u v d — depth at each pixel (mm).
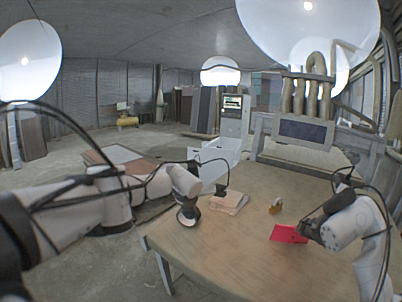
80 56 5627
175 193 518
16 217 67
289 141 1481
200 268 483
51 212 115
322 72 1113
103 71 7154
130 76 8692
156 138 6201
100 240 1429
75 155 4008
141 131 7615
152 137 6361
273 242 589
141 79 9402
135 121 8652
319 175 1376
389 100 1421
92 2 2043
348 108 1241
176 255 537
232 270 473
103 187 232
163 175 407
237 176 1221
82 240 1353
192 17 3741
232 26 4231
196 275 473
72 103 6239
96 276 990
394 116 1214
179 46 6515
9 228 56
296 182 1118
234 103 4031
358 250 415
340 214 203
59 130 5987
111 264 1170
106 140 5811
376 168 1726
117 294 883
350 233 165
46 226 101
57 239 111
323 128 1288
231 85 7770
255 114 1878
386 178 1416
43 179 2432
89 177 177
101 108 7751
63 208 136
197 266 491
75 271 952
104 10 2587
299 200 883
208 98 6098
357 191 903
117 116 8740
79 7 2019
